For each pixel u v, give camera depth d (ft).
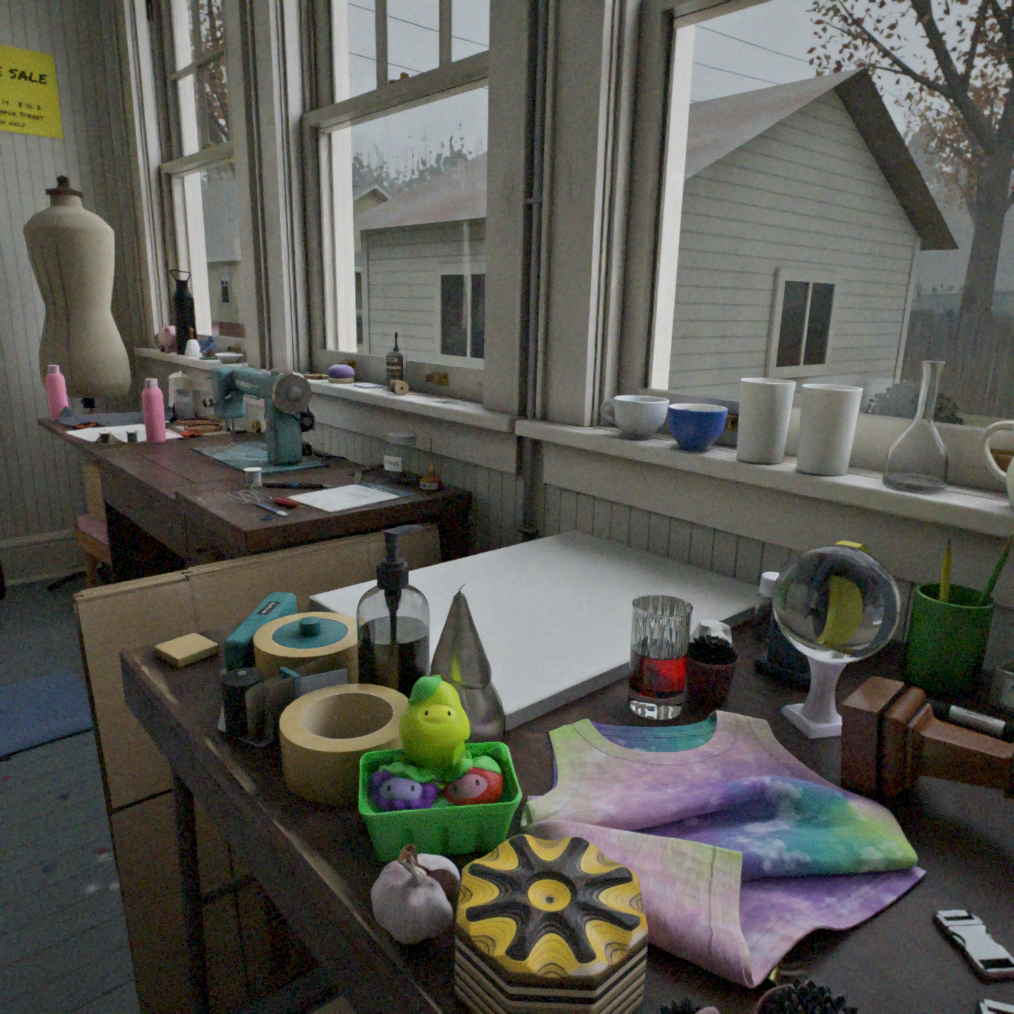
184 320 8.882
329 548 4.380
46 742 6.559
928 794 2.104
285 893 1.875
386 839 1.762
